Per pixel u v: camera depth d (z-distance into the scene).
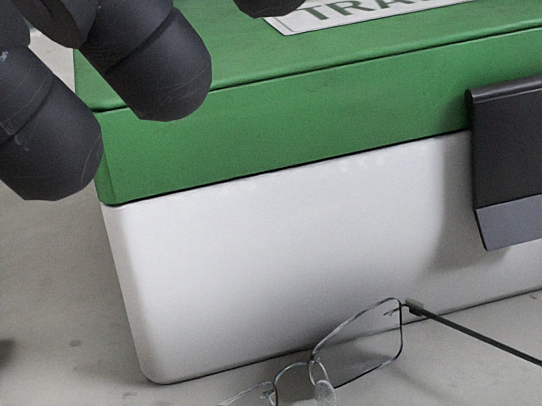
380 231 0.335
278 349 0.346
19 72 0.152
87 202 0.533
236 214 0.315
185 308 0.326
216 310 0.330
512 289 0.365
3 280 0.449
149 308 0.323
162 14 0.178
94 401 0.340
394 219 0.334
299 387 0.331
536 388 0.313
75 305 0.414
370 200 0.328
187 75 0.183
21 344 0.387
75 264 0.455
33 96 0.154
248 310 0.334
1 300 0.429
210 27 0.372
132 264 0.314
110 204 0.306
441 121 0.321
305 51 0.312
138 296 0.320
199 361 0.338
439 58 0.310
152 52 0.177
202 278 0.323
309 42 0.324
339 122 0.310
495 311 0.363
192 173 0.304
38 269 0.455
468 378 0.323
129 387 0.346
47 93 0.157
